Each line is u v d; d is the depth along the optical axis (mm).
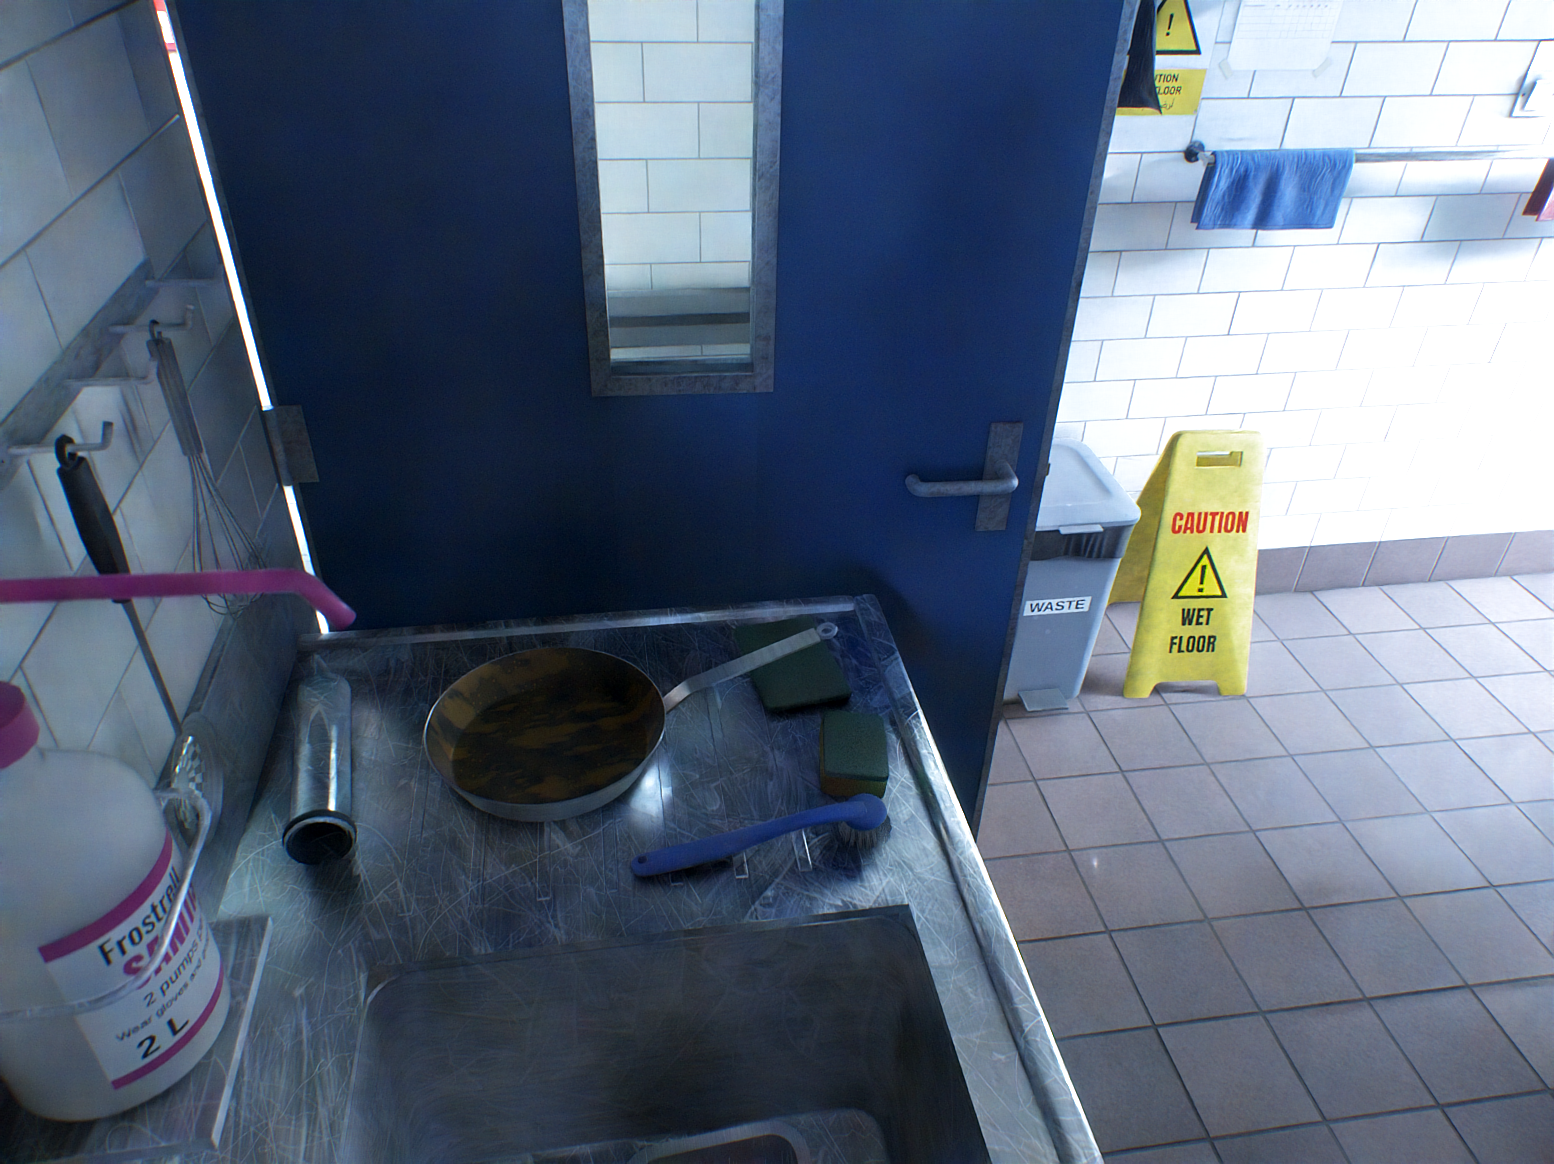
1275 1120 1816
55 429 784
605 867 1039
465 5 1082
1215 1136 1791
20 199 760
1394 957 2082
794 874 1043
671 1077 1106
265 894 1007
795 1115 1176
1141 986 2012
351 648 1297
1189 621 2603
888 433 1411
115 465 875
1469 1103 1855
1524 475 2943
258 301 1218
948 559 1536
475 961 967
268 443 1291
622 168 2132
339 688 1168
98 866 546
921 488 1388
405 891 1010
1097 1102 1830
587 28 1104
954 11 1141
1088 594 2457
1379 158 2283
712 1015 1063
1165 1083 1861
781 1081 1140
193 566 997
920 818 1105
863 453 1423
